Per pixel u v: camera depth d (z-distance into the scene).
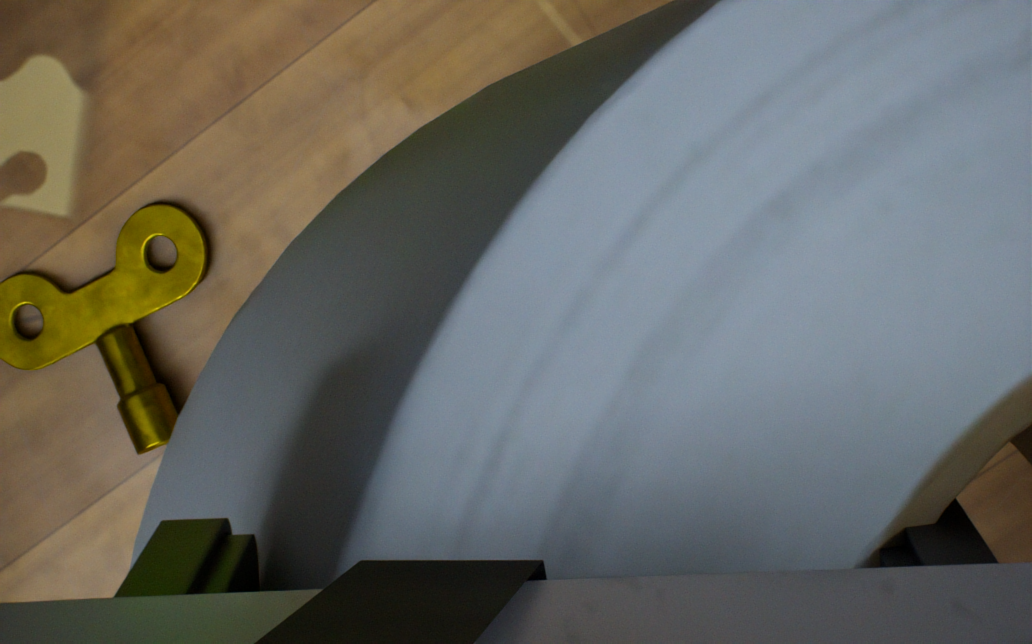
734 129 0.190
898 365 0.193
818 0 0.193
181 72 0.496
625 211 0.188
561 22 0.479
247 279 0.502
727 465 0.189
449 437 0.184
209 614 0.130
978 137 0.195
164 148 0.500
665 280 0.189
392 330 0.200
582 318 0.187
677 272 0.189
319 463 0.203
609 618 0.126
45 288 0.508
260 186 0.498
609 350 0.187
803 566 0.190
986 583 0.130
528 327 0.186
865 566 0.192
